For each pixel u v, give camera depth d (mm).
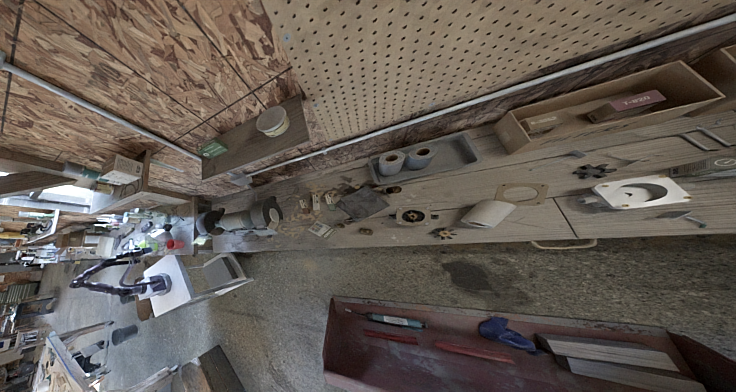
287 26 355
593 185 564
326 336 1211
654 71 493
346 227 935
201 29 370
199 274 2587
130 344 3259
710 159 442
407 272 1338
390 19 352
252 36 386
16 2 318
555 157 613
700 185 477
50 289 7355
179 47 400
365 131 732
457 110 637
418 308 1259
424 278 1282
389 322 1296
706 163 447
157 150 797
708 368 719
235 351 2026
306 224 1058
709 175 468
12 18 339
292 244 1083
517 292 1053
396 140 807
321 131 719
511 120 619
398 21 356
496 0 331
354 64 437
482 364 1055
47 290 7615
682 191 460
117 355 3442
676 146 504
